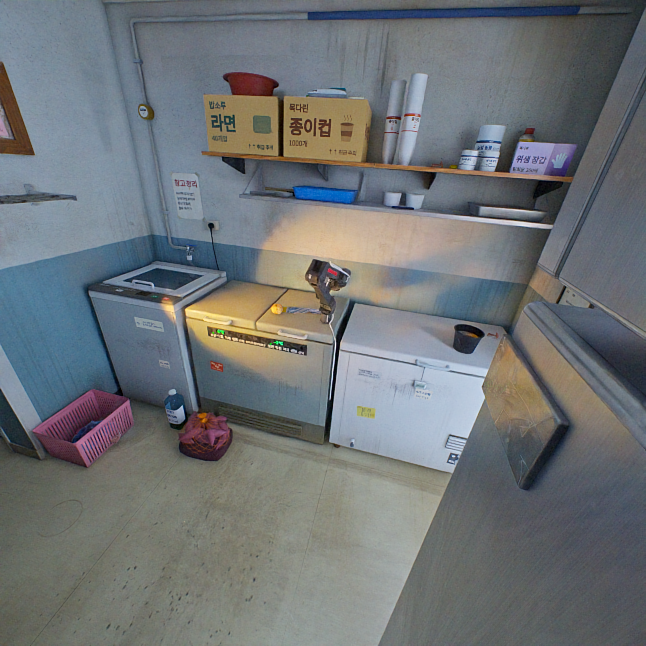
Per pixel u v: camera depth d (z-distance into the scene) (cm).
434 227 174.4
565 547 8.4
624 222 8.4
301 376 170.8
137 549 137.0
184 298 176.5
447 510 18.6
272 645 112.6
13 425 162.7
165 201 208.9
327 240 193.3
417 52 141.9
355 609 123.5
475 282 182.6
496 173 131.2
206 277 202.9
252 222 200.2
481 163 133.4
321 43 149.1
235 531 146.5
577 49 128.9
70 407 182.5
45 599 119.7
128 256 207.3
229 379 186.4
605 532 7.3
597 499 7.7
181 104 177.8
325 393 172.2
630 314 7.6
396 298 199.6
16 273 146.1
